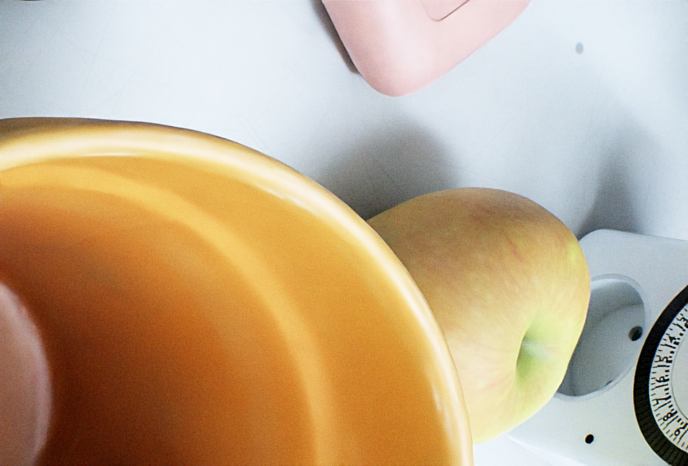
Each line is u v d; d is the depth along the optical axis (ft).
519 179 1.313
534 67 1.310
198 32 1.090
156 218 0.747
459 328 1.000
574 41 1.338
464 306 1.003
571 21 1.333
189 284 0.819
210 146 0.623
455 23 1.127
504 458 1.342
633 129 1.402
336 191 1.187
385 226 1.077
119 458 0.957
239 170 0.637
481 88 1.273
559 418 1.248
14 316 0.984
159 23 1.068
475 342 1.002
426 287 1.011
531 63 1.307
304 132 1.160
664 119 1.429
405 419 0.761
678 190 1.455
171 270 0.815
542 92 1.319
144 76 1.065
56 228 0.831
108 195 0.721
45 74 1.016
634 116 1.401
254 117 1.129
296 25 1.144
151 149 0.607
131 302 0.889
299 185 0.654
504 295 1.015
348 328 0.762
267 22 1.127
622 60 1.382
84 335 0.962
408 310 0.707
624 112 1.391
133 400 0.944
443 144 1.252
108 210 0.752
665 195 1.443
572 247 1.072
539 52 1.312
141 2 1.057
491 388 1.024
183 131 0.617
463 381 1.011
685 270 1.227
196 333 0.857
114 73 1.050
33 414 1.001
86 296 0.925
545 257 1.041
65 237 0.846
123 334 0.924
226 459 0.875
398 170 1.224
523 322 1.030
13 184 0.685
